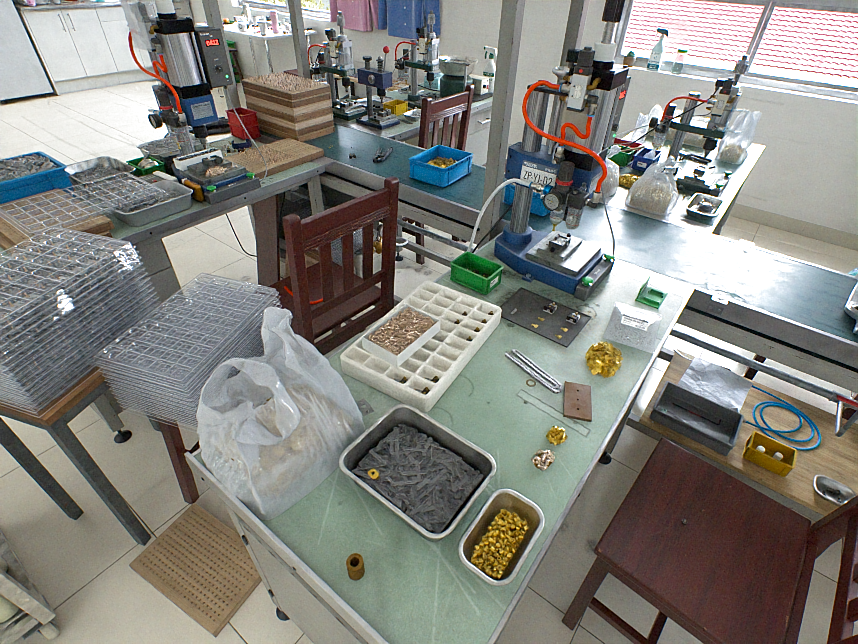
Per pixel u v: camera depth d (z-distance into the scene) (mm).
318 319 1634
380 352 987
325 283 1437
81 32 5254
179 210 1577
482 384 1009
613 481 1678
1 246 1359
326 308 1497
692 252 1488
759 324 1266
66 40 5179
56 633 1228
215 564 1383
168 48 1433
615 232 1577
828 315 1247
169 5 1392
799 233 3224
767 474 1470
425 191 1788
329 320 1632
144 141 4252
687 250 1497
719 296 1298
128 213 1443
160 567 1371
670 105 1830
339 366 1038
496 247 1401
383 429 861
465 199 1743
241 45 5794
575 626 1314
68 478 1617
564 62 1608
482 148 3122
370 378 974
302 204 2774
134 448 1720
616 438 1639
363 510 777
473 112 2810
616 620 1153
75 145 4116
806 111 2891
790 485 1442
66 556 1416
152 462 1677
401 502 755
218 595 1318
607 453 1759
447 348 1036
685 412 1647
